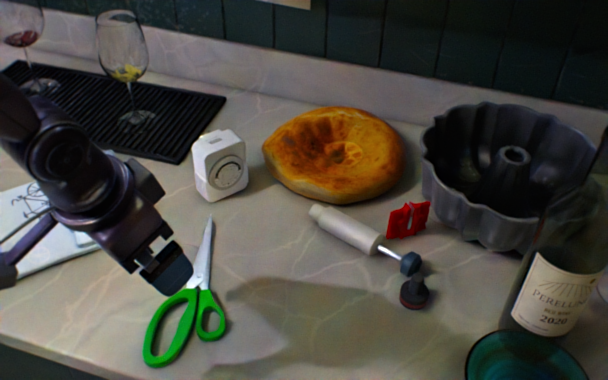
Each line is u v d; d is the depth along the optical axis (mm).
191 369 629
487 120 882
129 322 672
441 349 657
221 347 651
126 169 473
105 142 924
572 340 671
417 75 945
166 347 648
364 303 703
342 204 837
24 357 693
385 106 990
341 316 688
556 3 804
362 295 712
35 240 463
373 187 819
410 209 755
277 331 669
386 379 626
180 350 643
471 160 897
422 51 912
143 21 1043
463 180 868
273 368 633
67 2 1069
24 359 697
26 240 463
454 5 850
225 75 1054
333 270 742
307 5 923
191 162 900
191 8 994
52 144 390
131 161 507
